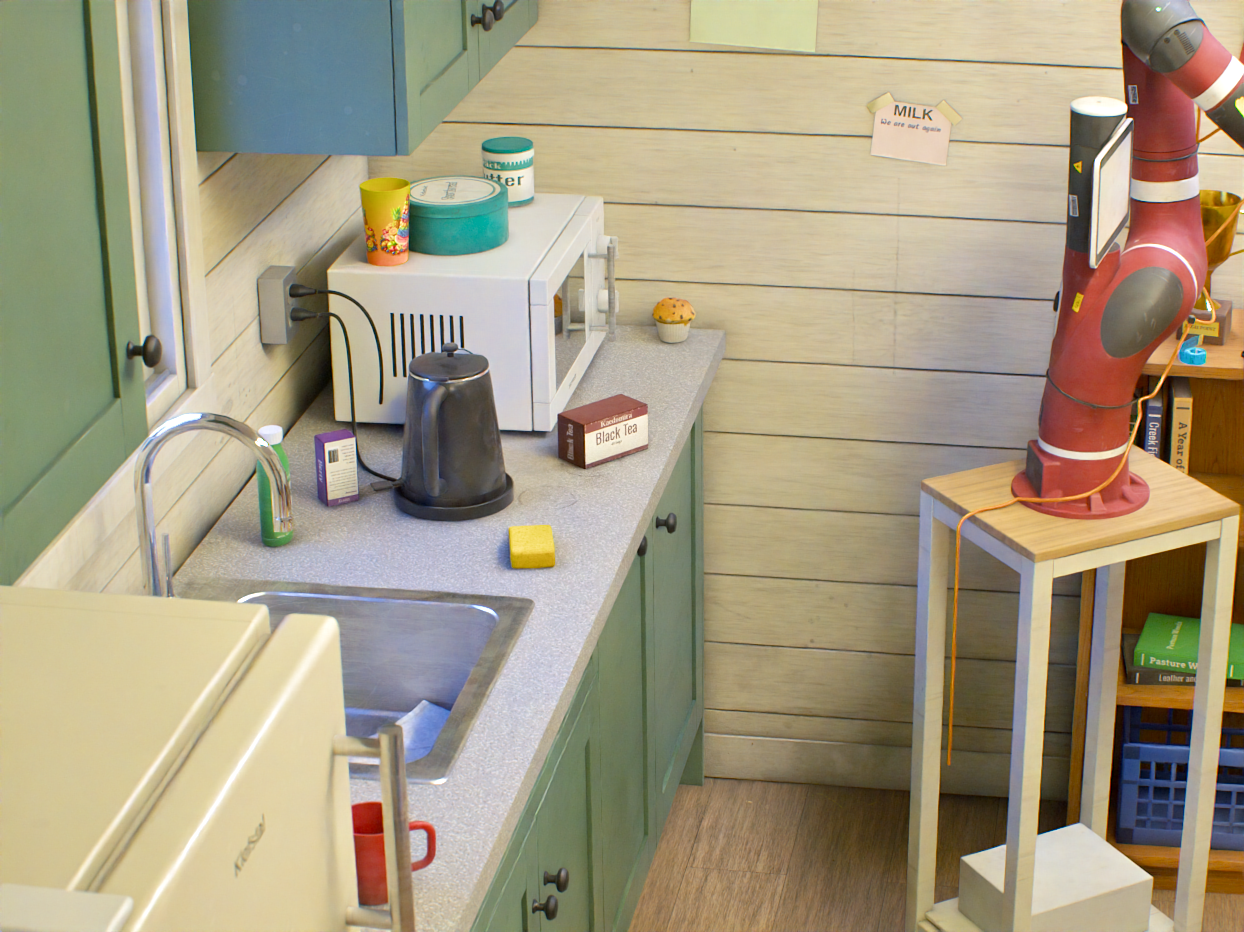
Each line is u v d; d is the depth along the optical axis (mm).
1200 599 4783
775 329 4765
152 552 3504
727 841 4921
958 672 4968
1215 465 4678
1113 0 4425
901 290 4695
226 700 2176
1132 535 3933
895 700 5013
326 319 4584
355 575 3824
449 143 4731
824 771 5091
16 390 2486
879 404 4786
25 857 1914
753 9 4538
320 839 2273
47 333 2553
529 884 3549
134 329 2766
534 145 4706
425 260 4274
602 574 3819
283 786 2159
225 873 2020
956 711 5001
